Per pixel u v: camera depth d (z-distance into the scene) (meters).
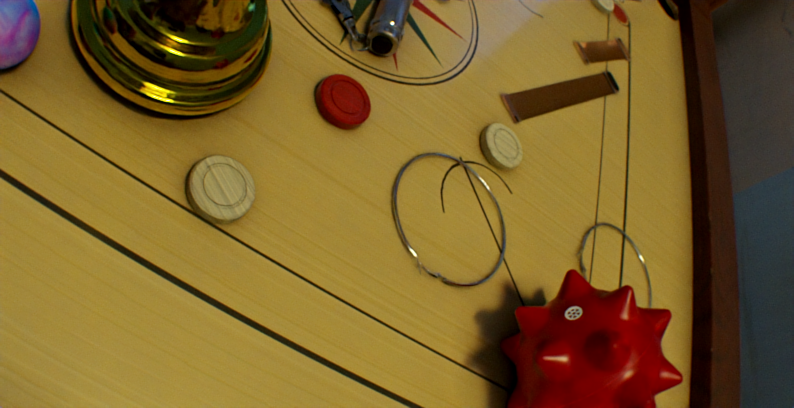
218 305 0.258
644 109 0.545
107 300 0.231
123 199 0.251
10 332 0.205
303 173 0.309
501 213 0.377
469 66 0.418
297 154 0.312
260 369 0.257
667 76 0.607
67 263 0.227
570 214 0.419
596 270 0.413
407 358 0.301
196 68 0.258
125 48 0.247
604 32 0.560
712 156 0.554
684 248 0.494
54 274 0.223
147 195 0.258
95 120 0.256
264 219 0.287
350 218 0.315
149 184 0.261
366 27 0.376
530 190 0.404
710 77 0.634
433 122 0.376
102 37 0.251
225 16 0.257
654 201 0.493
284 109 0.318
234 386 0.248
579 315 0.292
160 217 0.258
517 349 0.320
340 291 0.295
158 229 0.255
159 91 0.260
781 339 0.510
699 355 0.436
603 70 0.528
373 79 0.362
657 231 0.478
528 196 0.400
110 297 0.233
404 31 0.371
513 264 0.368
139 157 0.262
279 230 0.289
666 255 0.473
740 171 0.665
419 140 0.364
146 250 0.249
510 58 0.450
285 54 0.332
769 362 0.508
